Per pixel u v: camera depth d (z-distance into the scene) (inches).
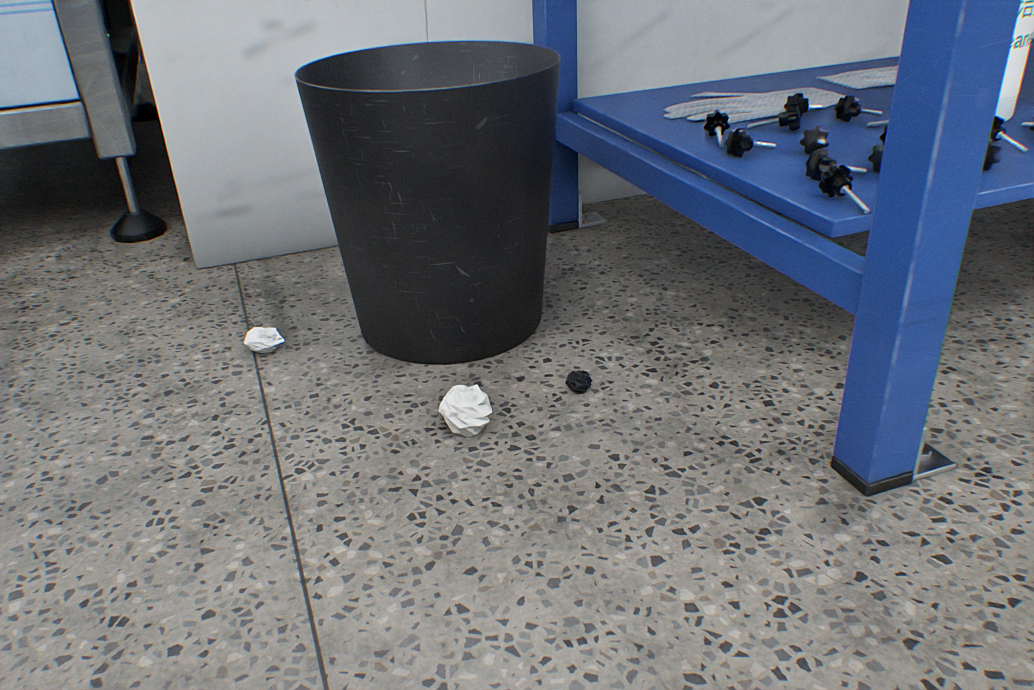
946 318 23.85
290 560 25.08
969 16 19.55
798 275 27.80
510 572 24.19
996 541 24.31
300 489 28.06
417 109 28.86
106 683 21.43
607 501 26.74
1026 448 28.06
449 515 26.52
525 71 36.11
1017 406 30.23
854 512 25.71
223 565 25.03
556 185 46.16
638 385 32.76
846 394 26.11
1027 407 30.15
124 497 28.15
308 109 31.28
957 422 29.56
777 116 39.00
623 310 38.52
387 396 32.96
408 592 23.70
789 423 30.01
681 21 48.26
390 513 26.75
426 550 25.17
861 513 25.65
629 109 41.59
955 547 24.18
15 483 29.15
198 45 40.48
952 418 29.78
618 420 30.71
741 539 24.91
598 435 29.94
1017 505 25.62
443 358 34.69
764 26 50.17
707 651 21.38
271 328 36.94
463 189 30.71
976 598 22.48
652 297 39.56
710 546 24.72
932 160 21.15
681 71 49.64
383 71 37.21
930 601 22.46
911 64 21.12
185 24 39.91
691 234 46.25
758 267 41.96
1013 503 25.71
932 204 21.75
